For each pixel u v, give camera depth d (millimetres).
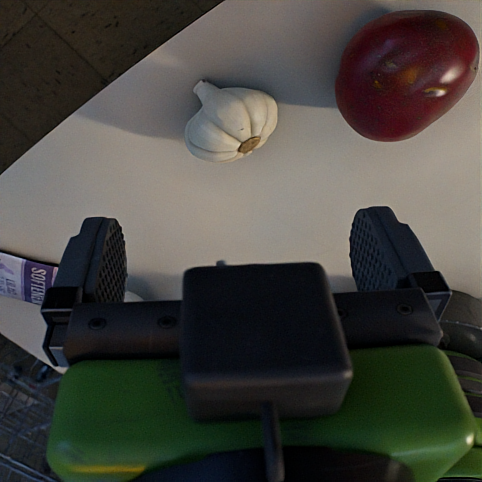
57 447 95
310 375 87
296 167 333
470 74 225
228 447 96
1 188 367
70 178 356
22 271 410
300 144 321
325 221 359
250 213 361
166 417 101
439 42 211
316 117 308
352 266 198
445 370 110
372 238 170
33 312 459
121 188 357
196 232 377
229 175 342
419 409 101
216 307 101
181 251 390
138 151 336
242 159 333
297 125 313
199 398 90
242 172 340
